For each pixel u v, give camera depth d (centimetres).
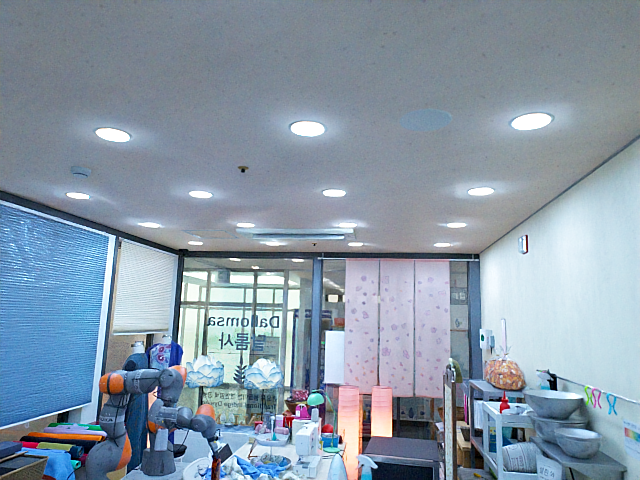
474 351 509.6
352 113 179.5
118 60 146.9
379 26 125.9
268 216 367.5
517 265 372.3
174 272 570.3
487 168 238.0
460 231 403.6
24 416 331.5
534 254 329.4
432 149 214.2
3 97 175.1
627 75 146.4
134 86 163.5
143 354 448.8
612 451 214.0
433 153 219.3
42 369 348.7
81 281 392.2
